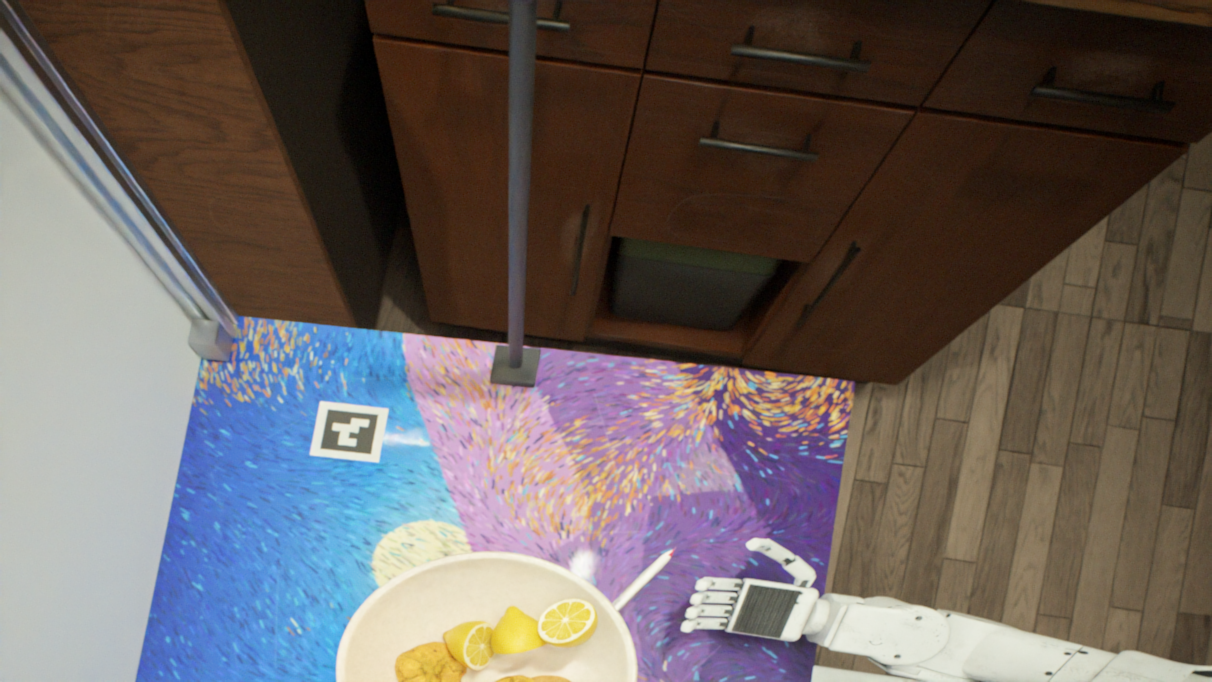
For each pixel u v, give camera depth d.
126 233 0.575
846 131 0.824
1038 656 0.561
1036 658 0.561
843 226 0.975
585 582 0.566
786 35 0.721
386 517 0.727
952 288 1.070
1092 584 1.437
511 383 0.729
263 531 0.726
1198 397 1.460
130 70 0.768
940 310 1.126
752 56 0.720
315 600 0.722
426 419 0.733
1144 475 1.450
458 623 0.633
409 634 0.618
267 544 0.725
